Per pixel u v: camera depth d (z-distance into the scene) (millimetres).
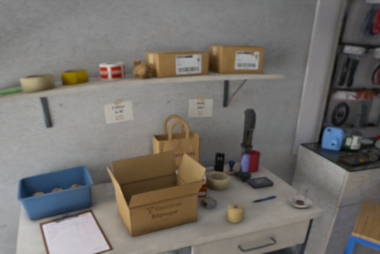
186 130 1411
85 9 1101
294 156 1885
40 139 1335
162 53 1143
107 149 1475
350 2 1371
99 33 1169
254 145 1744
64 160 1431
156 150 1458
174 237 1182
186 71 1197
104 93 1319
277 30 1393
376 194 1660
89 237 1180
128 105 1386
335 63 1543
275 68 1508
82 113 1336
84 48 1183
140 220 1154
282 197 1428
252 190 1480
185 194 1165
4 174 1363
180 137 1522
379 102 1834
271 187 1507
